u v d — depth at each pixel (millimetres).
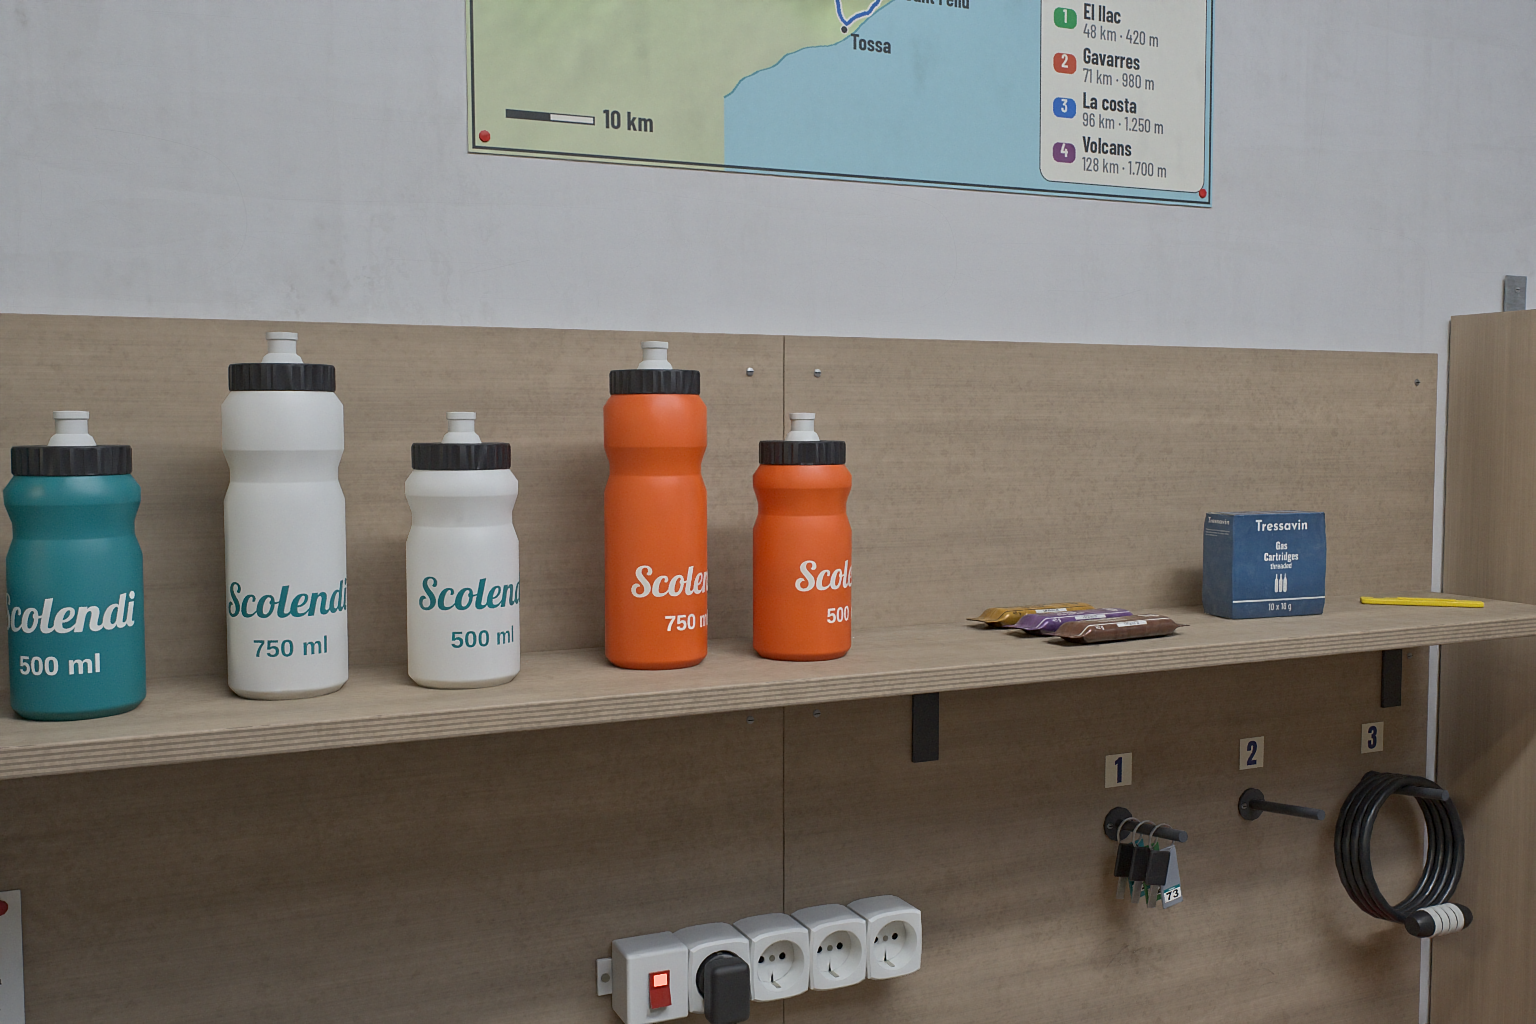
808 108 1128
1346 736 1396
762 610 1006
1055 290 1240
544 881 1057
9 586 801
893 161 1163
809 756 1145
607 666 979
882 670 963
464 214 1020
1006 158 1209
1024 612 1154
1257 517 1210
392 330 988
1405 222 1413
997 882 1230
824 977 1117
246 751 788
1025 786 1237
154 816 940
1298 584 1229
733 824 1120
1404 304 1419
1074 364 1234
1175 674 1301
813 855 1152
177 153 938
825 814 1154
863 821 1170
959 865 1212
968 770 1211
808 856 1150
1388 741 1421
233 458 856
